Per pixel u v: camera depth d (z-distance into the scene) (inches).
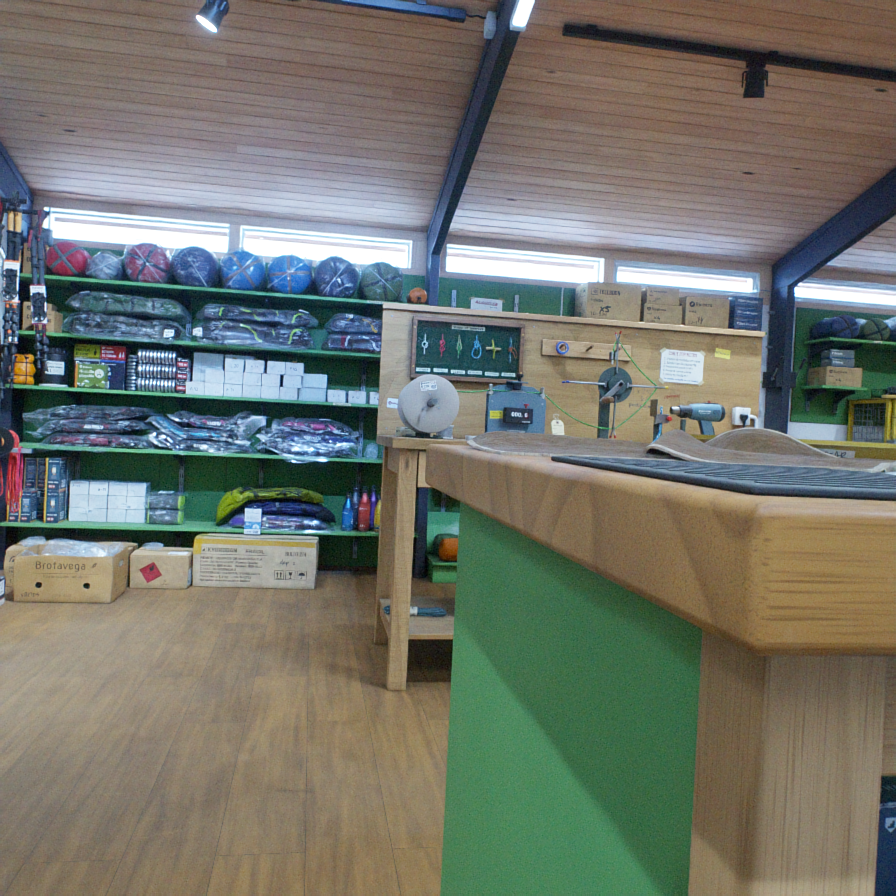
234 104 154.08
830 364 212.79
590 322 141.08
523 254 209.53
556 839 17.00
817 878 8.98
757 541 7.83
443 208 178.03
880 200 177.51
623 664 13.93
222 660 120.53
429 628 114.97
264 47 139.22
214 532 194.42
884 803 26.58
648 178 177.99
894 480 12.08
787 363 211.41
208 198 187.03
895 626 8.02
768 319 216.55
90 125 160.64
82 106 155.12
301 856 67.13
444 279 202.83
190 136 163.99
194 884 62.32
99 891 60.78
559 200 187.08
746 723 9.18
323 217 195.21
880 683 9.07
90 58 142.05
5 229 176.91
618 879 13.69
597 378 142.00
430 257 195.15
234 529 182.29
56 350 177.84
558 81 147.26
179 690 106.35
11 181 172.91
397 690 110.84
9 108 155.58
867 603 7.96
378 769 84.96
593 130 161.35
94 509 183.30
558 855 16.82
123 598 157.76
